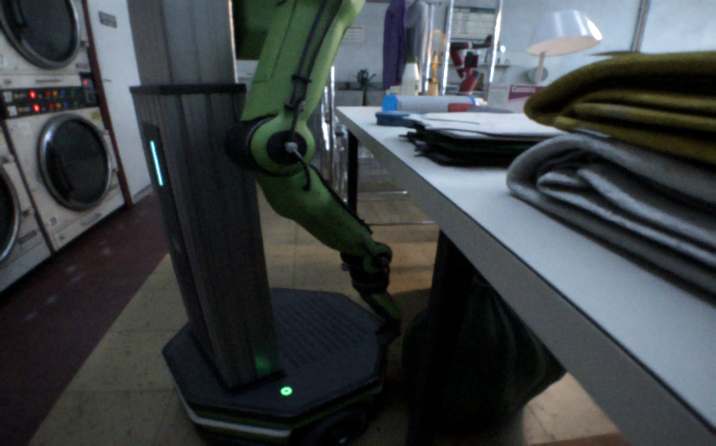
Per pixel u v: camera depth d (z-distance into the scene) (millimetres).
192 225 570
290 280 1658
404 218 2429
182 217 587
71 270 1709
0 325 1287
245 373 762
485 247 237
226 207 588
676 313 147
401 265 1805
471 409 856
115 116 2583
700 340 130
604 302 156
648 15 4780
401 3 1989
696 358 121
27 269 1555
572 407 987
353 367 847
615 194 203
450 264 443
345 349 907
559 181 246
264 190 526
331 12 447
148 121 593
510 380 812
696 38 4983
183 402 824
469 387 825
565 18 1000
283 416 715
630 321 143
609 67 202
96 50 2132
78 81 1950
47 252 1702
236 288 668
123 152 2705
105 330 1291
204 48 484
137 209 2563
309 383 798
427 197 352
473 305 844
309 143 490
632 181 208
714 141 159
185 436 893
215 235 598
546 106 284
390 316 717
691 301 155
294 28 443
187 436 893
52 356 1148
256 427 761
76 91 1941
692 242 163
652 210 183
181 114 498
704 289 165
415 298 1528
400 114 779
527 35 4816
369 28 4617
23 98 1538
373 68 4869
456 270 449
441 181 350
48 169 1657
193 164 532
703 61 148
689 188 162
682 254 176
